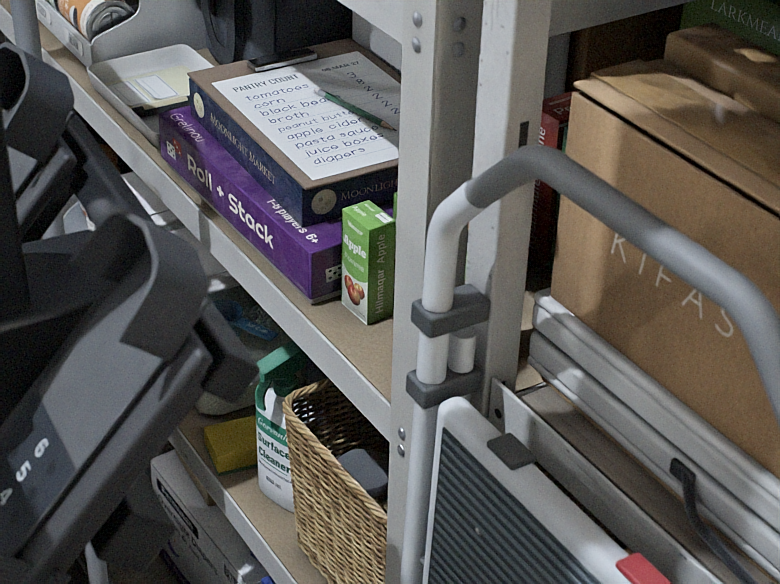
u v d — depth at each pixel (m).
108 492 0.849
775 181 0.915
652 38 1.653
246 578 2.037
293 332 1.523
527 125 1.059
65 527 0.851
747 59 1.031
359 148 1.541
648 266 1.023
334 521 1.645
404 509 1.399
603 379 1.101
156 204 2.047
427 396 1.152
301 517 1.758
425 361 1.145
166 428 0.864
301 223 1.500
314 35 1.807
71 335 0.928
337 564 1.698
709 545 1.007
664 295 1.016
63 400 0.893
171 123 1.694
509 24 1.007
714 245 0.954
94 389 0.876
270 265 1.570
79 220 2.419
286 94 1.646
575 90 1.528
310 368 1.900
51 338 0.954
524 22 1.006
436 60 1.112
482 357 1.177
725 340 0.972
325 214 1.509
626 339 1.072
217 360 0.856
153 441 0.865
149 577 2.324
